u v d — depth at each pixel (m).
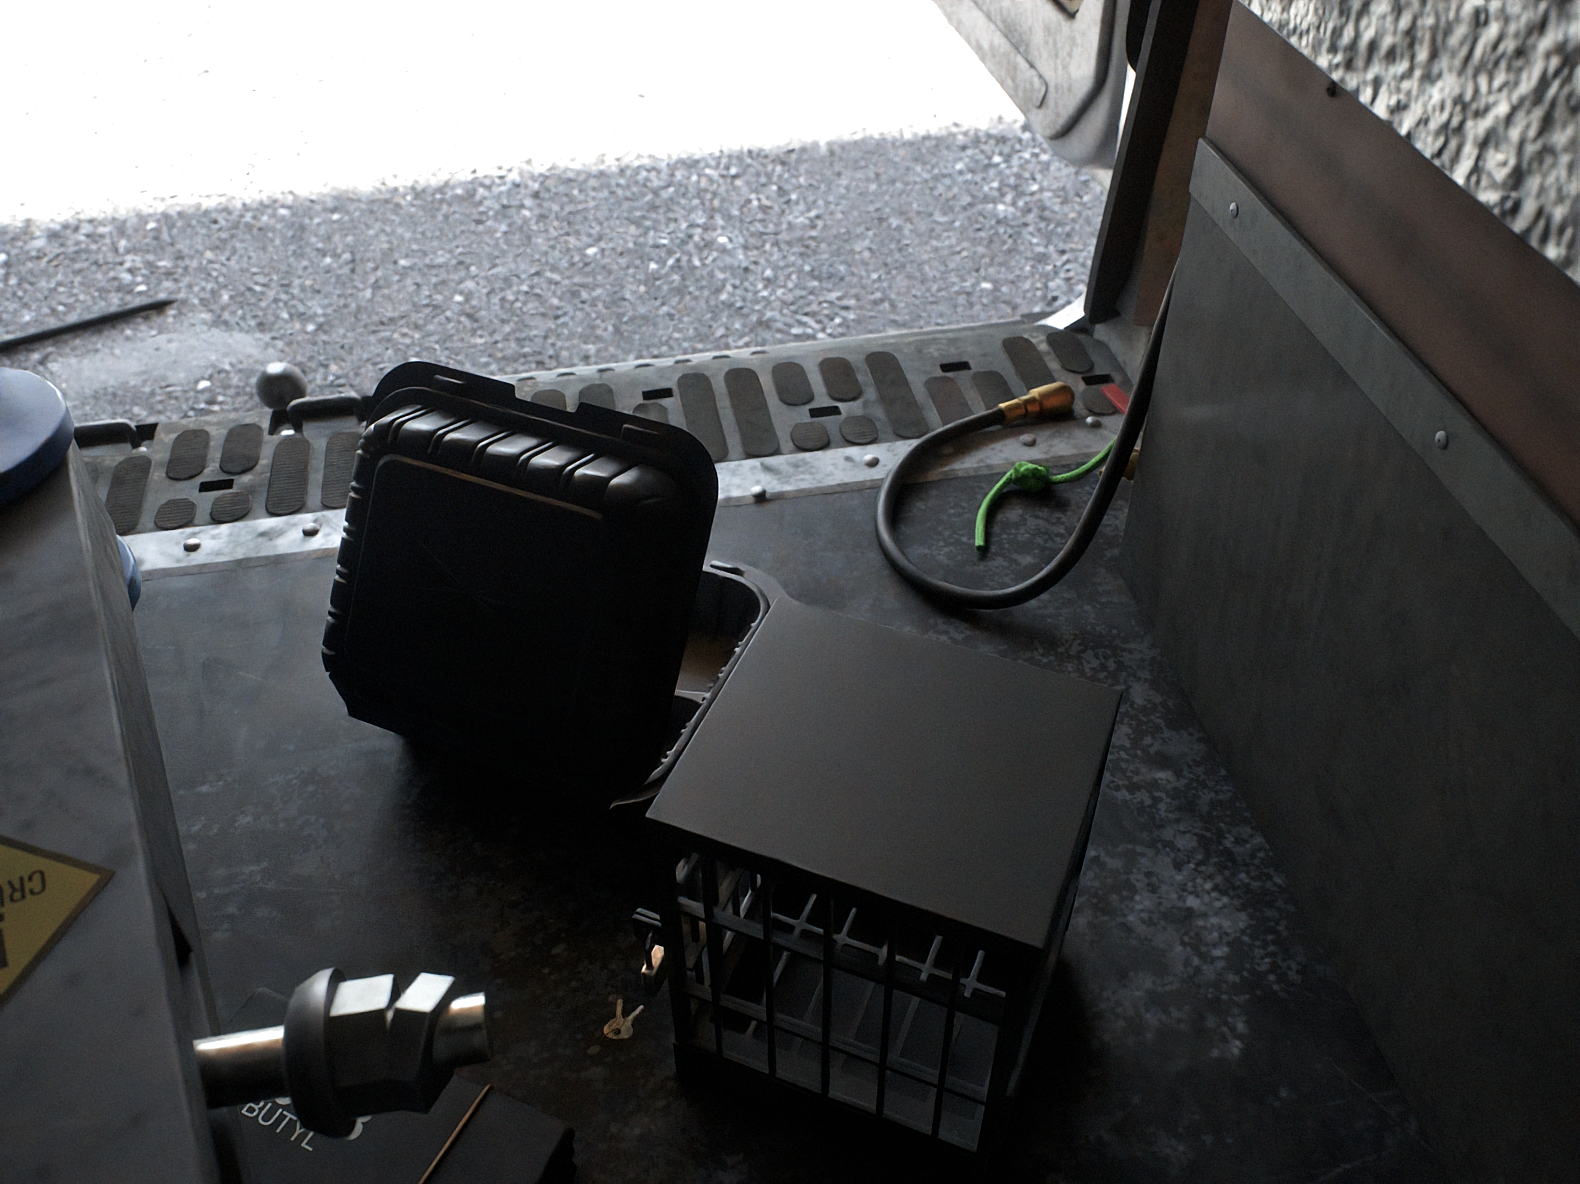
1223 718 0.820
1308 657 0.709
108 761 0.476
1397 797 0.643
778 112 2.841
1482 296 0.541
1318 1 0.530
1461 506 0.566
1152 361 0.857
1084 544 0.911
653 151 2.707
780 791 0.559
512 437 0.744
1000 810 0.550
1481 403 0.550
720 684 0.826
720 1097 0.677
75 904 0.432
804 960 0.730
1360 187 0.614
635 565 0.706
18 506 0.581
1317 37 0.534
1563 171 0.413
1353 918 0.698
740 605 0.898
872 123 2.789
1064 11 1.356
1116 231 1.046
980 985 0.693
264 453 1.080
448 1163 0.610
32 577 0.547
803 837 0.541
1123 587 0.948
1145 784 0.820
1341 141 0.623
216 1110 0.436
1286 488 0.708
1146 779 0.823
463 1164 0.610
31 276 2.373
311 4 3.320
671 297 2.301
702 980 0.675
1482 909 0.588
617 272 2.360
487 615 0.730
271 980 0.727
